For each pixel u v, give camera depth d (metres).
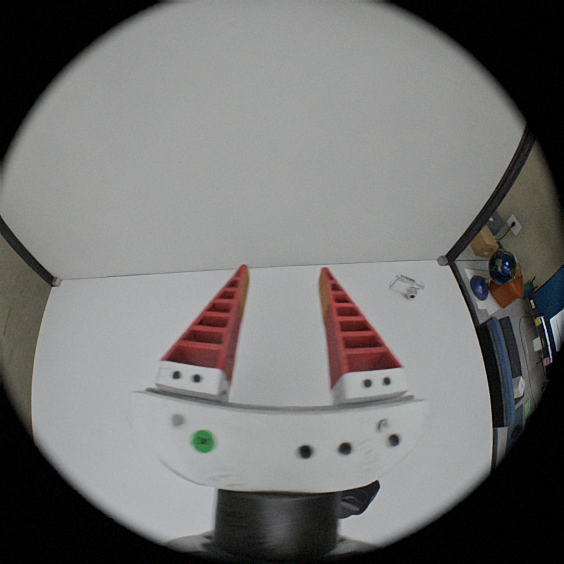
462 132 0.243
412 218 0.455
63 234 0.377
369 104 0.239
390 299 0.540
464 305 0.525
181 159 0.304
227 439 0.059
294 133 0.287
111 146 0.248
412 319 0.506
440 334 0.478
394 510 0.222
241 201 0.396
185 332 0.102
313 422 0.064
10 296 0.469
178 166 0.314
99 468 0.247
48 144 0.184
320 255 0.561
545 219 0.469
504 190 0.308
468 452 0.268
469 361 0.424
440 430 0.332
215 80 0.204
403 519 0.194
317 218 0.448
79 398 0.346
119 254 0.479
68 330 0.447
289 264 0.585
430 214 0.442
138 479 0.262
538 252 0.564
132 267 0.533
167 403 0.067
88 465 0.240
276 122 0.270
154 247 0.477
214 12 0.111
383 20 0.110
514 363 0.467
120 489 0.228
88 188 0.300
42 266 0.455
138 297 0.526
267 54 0.178
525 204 0.619
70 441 0.263
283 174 0.352
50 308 0.476
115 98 0.182
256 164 0.331
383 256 0.586
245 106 0.244
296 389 0.420
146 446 0.319
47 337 0.419
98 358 0.419
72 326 0.456
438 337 0.474
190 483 0.284
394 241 0.529
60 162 0.228
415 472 0.279
